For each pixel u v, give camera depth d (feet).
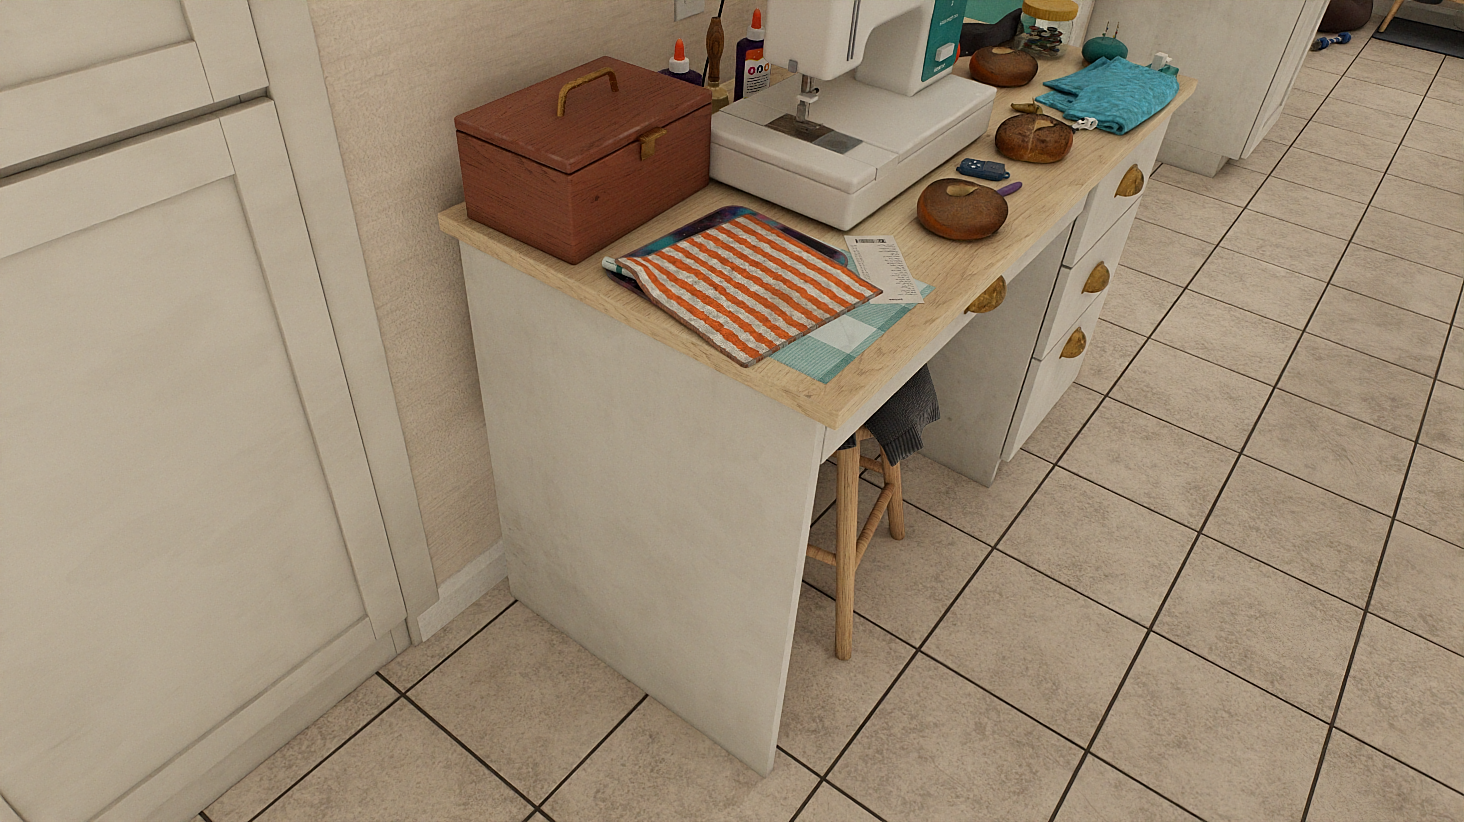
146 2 2.825
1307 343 7.936
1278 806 4.784
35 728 3.553
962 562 5.911
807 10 3.693
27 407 3.041
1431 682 5.401
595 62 4.153
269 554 4.109
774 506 3.629
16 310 2.895
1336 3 13.879
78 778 3.804
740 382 3.323
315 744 4.780
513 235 3.818
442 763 4.736
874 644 5.410
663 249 3.776
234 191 3.291
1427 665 5.490
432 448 4.717
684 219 4.020
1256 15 9.265
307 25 3.253
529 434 4.491
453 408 4.717
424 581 5.054
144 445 3.423
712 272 3.661
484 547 5.421
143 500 3.513
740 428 3.523
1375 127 11.545
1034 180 4.463
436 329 4.396
